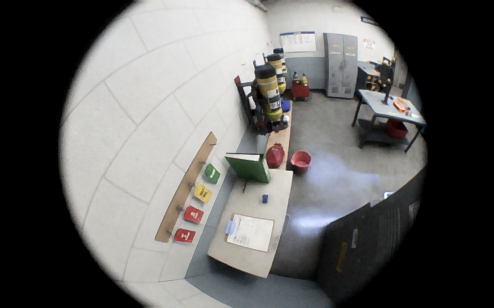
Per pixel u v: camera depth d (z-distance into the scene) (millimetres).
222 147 862
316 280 761
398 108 873
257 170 819
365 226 424
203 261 661
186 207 576
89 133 179
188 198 592
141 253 297
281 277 915
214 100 739
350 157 1683
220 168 854
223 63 770
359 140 1786
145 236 341
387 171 1200
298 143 2247
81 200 137
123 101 277
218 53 701
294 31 2053
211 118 733
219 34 665
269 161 1503
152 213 395
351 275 301
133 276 209
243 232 739
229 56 825
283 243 1299
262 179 911
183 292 324
